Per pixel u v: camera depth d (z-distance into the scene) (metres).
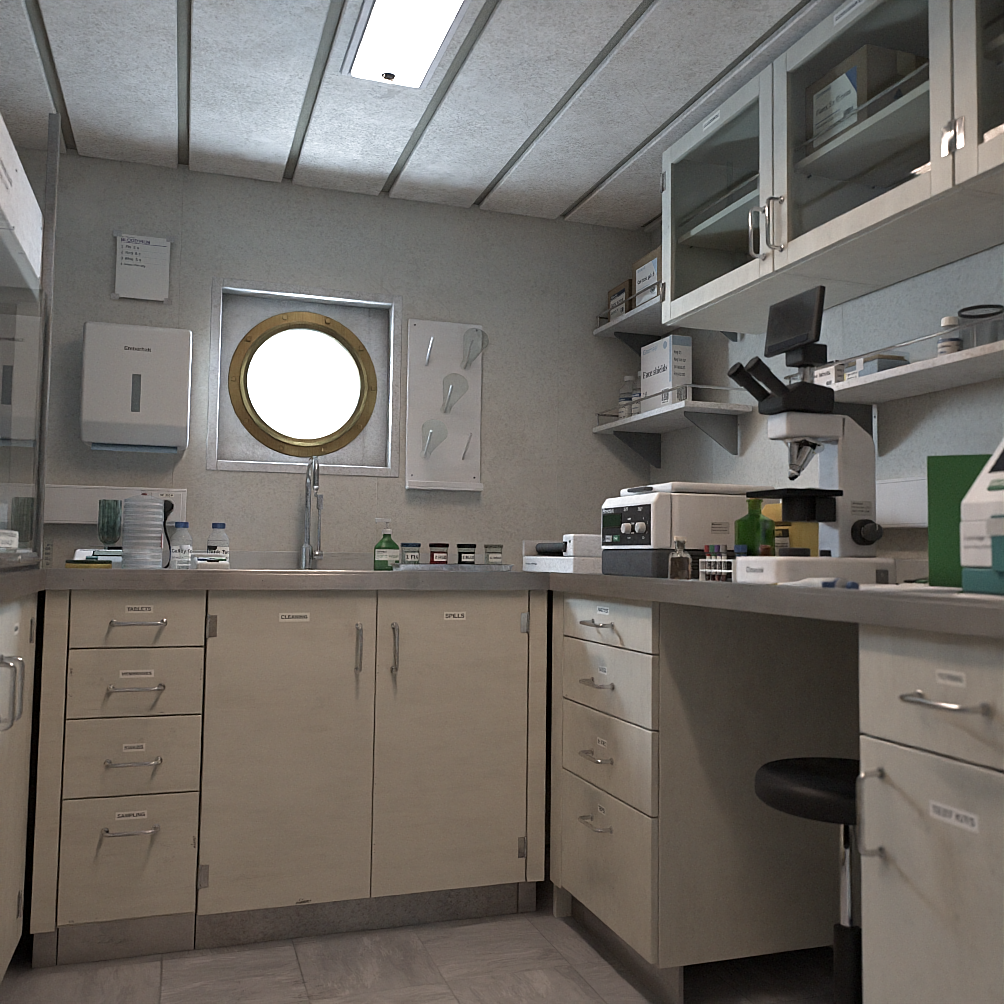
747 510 2.330
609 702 2.212
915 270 2.111
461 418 3.121
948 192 1.668
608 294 3.280
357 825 2.369
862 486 1.890
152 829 2.215
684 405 2.679
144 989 2.083
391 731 2.409
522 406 3.217
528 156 2.771
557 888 2.531
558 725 2.502
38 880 2.137
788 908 2.093
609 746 2.205
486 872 2.467
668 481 3.228
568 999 2.062
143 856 2.209
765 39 2.164
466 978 2.157
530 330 3.242
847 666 2.178
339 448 3.092
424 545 3.082
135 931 2.253
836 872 2.138
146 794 2.226
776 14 2.033
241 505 2.906
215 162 2.845
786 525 2.151
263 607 2.325
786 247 2.094
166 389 2.722
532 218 3.267
